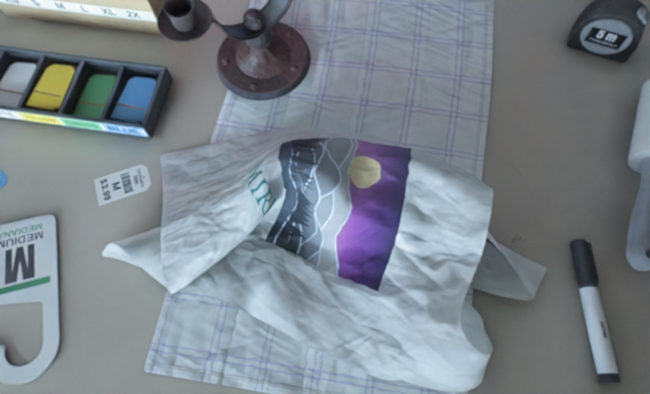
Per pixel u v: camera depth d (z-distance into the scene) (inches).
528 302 19.78
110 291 20.53
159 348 19.50
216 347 19.43
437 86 23.98
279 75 24.01
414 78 24.21
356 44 25.17
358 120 23.37
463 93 23.77
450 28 25.36
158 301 20.29
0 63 24.40
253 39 22.81
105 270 20.90
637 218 19.67
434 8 25.91
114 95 23.44
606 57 24.18
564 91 23.67
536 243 20.73
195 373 19.08
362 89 24.07
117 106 23.45
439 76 24.21
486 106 23.43
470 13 25.72
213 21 20.02
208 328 19.73
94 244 21.38
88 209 22.05
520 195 21.62
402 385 18.65
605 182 21.73
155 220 21.73
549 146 22.52
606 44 23.38
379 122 23.29
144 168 22.76
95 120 22.70
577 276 19.71
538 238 20.81
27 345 19.79
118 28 26.01
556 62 24.35
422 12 25.84
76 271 20.93
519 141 22.68
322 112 23.62
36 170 22.92
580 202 21.39
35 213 22.06
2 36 26.16
